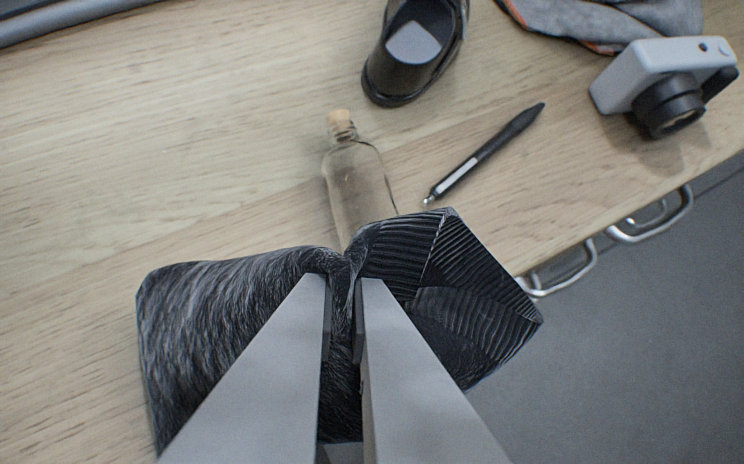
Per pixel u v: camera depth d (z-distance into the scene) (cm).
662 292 140.2
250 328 21.3
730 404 133.5
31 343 32.3
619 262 140.2
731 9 63.5
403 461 9.8
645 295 138.5
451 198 43.6
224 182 39.1
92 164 37.2
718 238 151.9
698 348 136.9
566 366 125.8
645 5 52.5
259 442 9.9
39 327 32.8
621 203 47.8
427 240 17.2
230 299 22.5
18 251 34.0
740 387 136.1
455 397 11.8
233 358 22.8
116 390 32.6
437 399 11.7
